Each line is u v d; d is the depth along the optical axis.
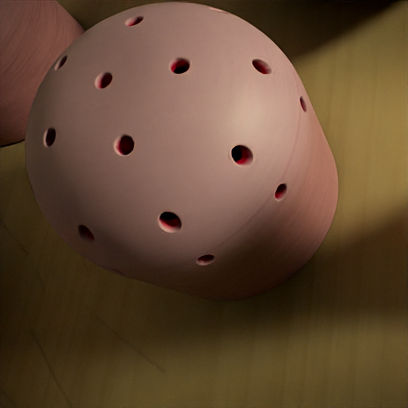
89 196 0.115
